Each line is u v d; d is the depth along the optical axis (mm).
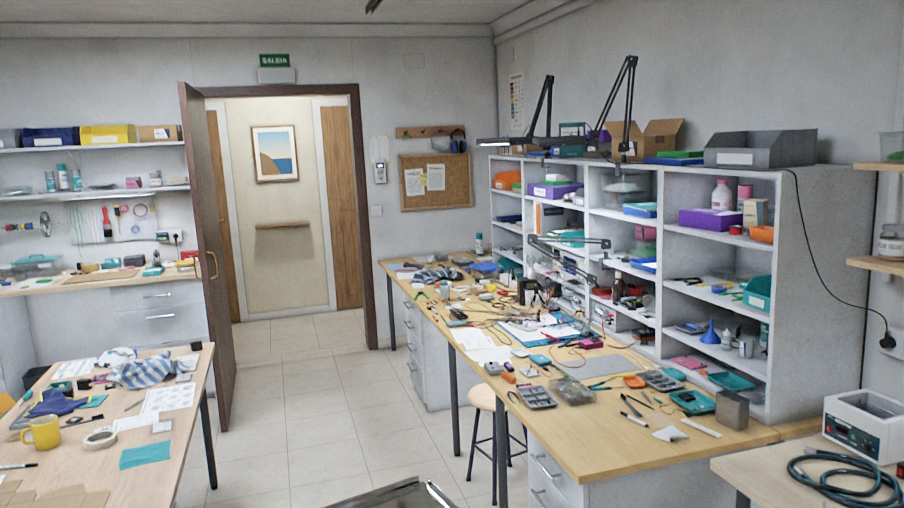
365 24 4603
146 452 2009
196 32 4348
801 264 1921
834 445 1857
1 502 1755
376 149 4862
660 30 2934
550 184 3541
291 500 3028
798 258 1914
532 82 4384
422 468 3263
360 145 4815
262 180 5905
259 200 5946
